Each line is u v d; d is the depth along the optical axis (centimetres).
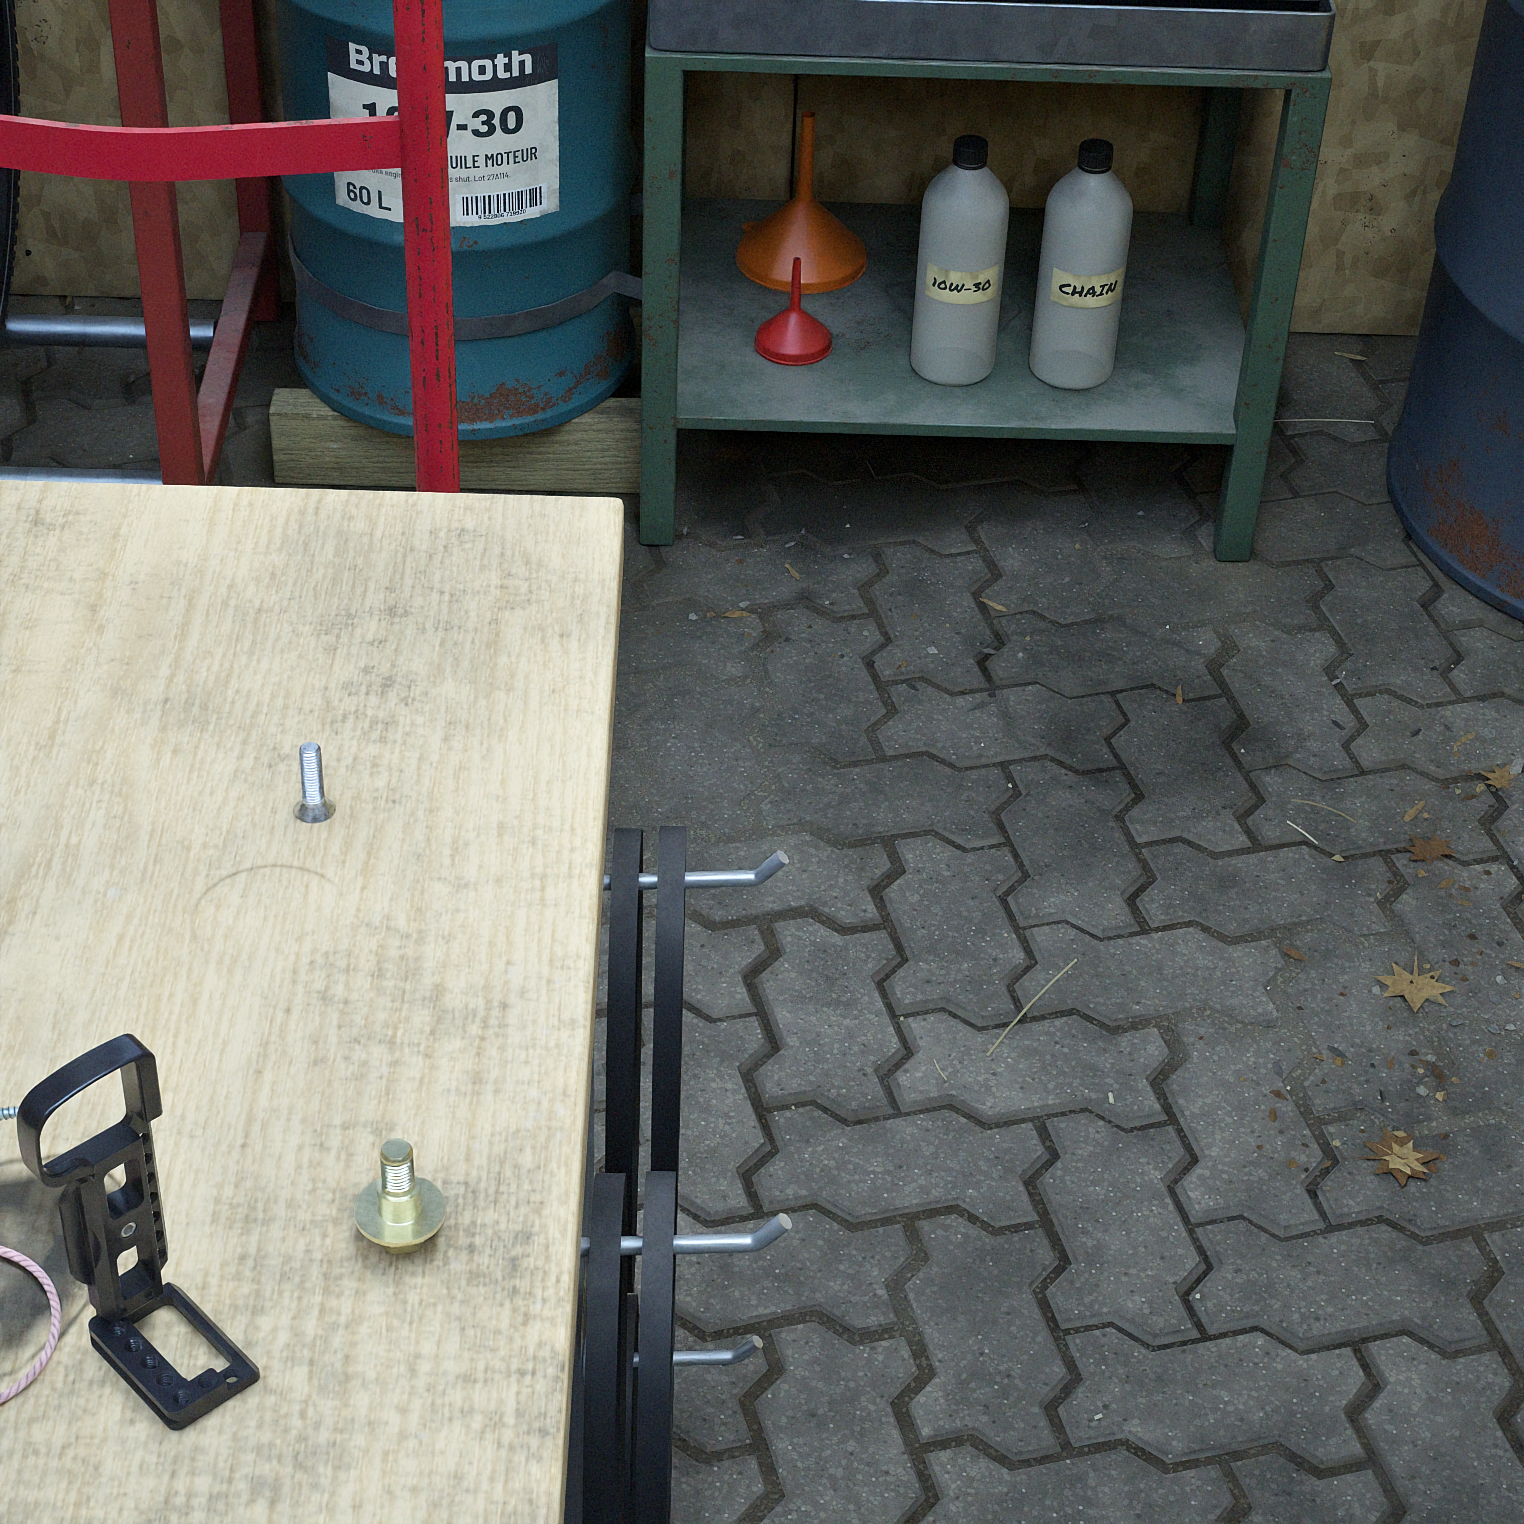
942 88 318.7
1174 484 314.1
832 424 293.2
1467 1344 227.0
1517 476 290.4
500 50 273.7
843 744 279.1
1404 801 275.5
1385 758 280.2
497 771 131.7
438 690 135.9
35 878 125.3
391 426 299.5
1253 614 297.2
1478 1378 224.1
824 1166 238.3
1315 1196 238.3
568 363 299.5
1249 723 284.6
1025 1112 244.0
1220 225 324.5
